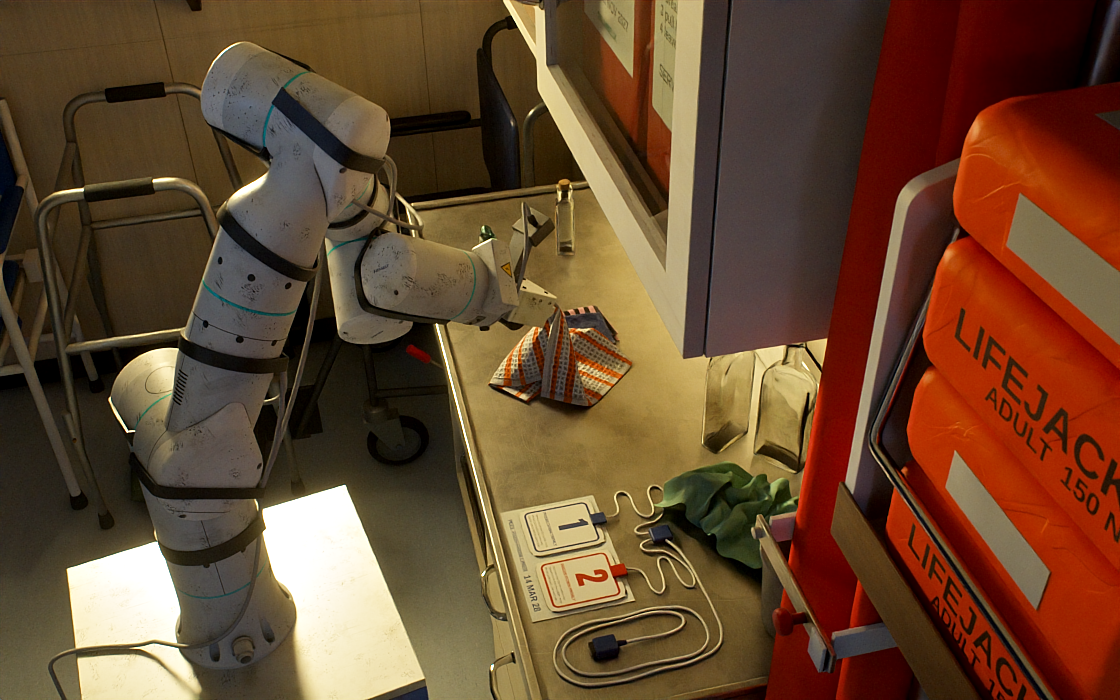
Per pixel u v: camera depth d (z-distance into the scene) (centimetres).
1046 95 60.4
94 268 281.7
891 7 74.5
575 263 200.8
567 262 201.2
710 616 136.3
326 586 157.6
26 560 253.6
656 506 151.5
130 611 154.9
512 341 182.5
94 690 144.6
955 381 66.5
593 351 177.2
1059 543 59.9
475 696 221.4
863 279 86.8
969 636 70.3
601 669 130.5
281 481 272.3
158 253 291.6
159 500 121.2
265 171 285.1
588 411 167.8
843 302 89.1
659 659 131.4
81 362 304.5
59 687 151.9
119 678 146.0
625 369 175.2
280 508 170.3
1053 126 57.1
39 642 234.9
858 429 79.9
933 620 75.2
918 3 73.4
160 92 256.1
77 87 262.4
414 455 274.2
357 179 115.9
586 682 129.1
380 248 142.0
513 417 167.1
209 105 115.1
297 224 114.0
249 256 114.1
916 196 67.9
